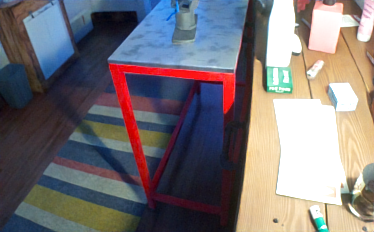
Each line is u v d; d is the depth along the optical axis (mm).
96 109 1975
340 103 526
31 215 1288
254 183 440
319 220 345
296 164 447
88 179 1455
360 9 921
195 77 743
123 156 1565
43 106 2105
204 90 1971
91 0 3313
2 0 2084
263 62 740
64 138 1767
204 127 1664
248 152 498
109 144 1663
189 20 877
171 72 765
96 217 1247
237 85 1775
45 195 1391
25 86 2132
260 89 647
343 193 382
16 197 1398
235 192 1251
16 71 2183
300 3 950
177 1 865
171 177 1395
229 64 703
